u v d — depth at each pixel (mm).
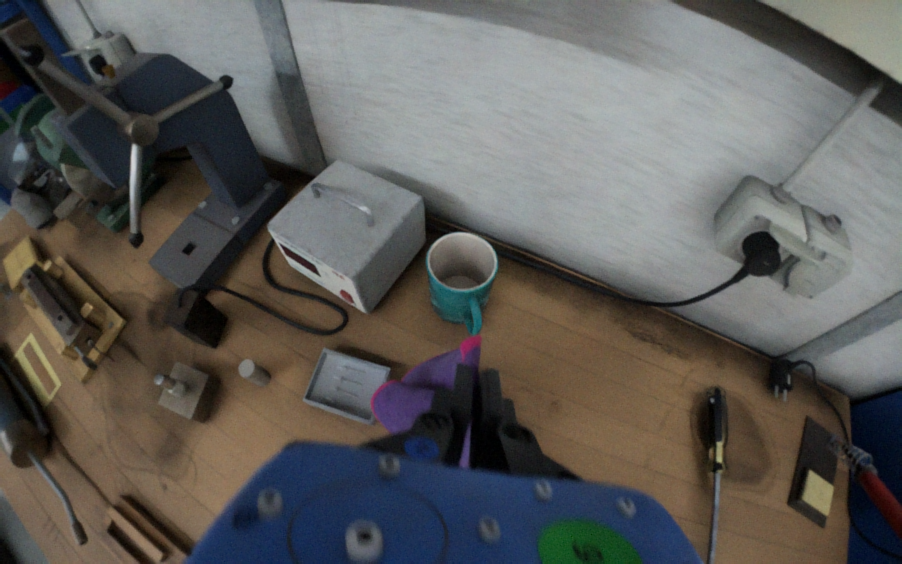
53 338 396
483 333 461
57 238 511
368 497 61
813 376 391
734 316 444
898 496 280
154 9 395
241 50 422
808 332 388
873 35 120
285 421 391
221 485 344
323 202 425
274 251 511
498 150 413
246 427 383
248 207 510
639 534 58
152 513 314
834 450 370
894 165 189
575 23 256
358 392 412
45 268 424
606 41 257
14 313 421
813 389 424
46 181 529
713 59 224
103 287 464
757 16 180
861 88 169
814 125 214
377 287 438
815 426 391
